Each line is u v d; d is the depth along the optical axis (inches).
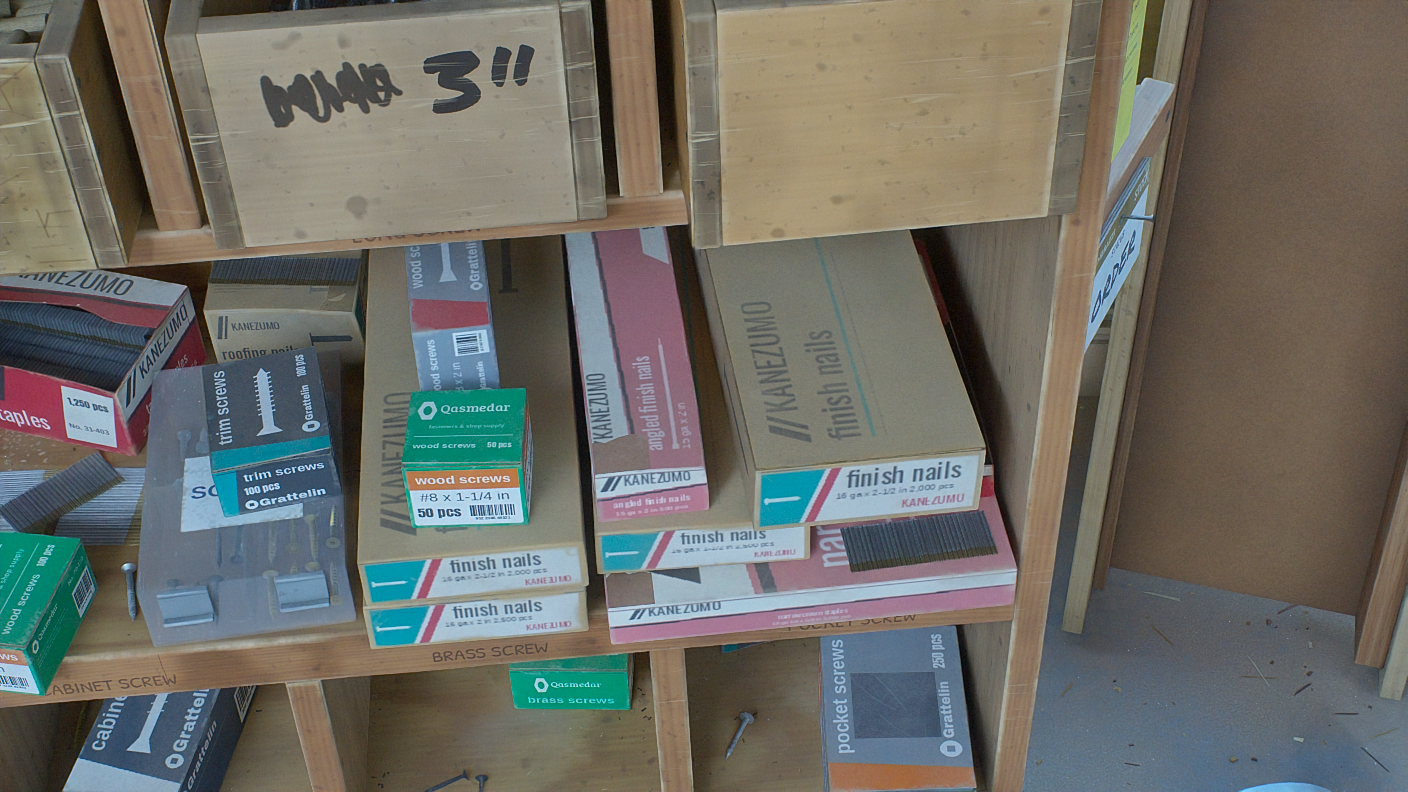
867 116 31.39
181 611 40.07
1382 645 69.18
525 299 44.72
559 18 30.81
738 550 40.29
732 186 32.04
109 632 41.30
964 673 49.51
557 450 41.12
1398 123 62.89
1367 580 70.45
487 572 39.51
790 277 42.70
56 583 40.22
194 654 41.02
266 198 32.53
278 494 41.07
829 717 46.59
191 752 46.28
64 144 31.15
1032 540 40.92
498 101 31.67
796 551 40.45
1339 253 65.59
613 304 42.87
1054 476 39.67
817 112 31.23
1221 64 63.62
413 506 39.13
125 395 44.17
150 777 45.77
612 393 40.76
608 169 34.58
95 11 31.79
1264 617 73.45
